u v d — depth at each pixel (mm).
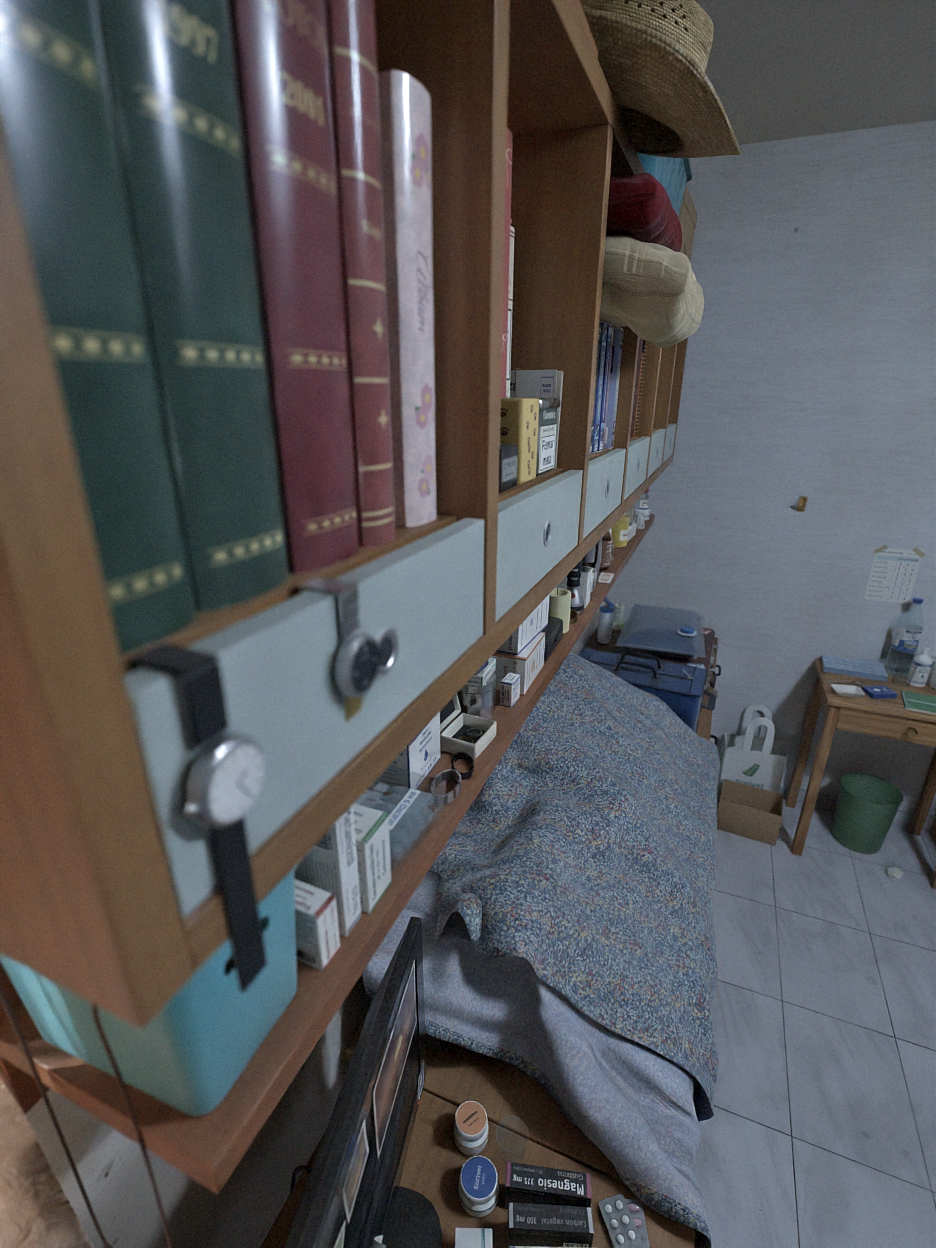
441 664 462
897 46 1462
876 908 2192
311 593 317
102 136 204
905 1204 1385
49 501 172
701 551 2564
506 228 629
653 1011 963
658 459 1721
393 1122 717
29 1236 434
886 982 1915
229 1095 389
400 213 393
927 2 1295
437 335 468
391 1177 727
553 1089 910
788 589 2481
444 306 459
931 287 1993
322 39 293
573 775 1251
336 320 335
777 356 2225
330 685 324
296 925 467
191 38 228
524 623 890
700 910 1210
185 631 264
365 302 357
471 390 472
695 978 1065
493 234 430
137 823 217
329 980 467
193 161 238
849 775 2535
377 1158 646
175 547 258
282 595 318
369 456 389
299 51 279
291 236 294
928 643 2349
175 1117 377
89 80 197
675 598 2675
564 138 703
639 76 652
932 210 1929
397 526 471
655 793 1366
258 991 399
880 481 2232
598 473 928
